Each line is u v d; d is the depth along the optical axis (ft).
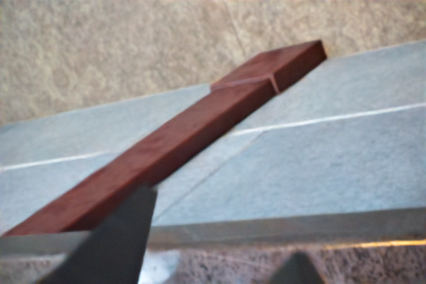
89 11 6.163
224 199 3.670
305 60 5.080
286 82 4.929
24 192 4.972
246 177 3.823
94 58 6.327
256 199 3.535
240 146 4.273
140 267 0.258
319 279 0.300
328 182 3.420
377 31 4.993
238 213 3.465
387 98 4.126
